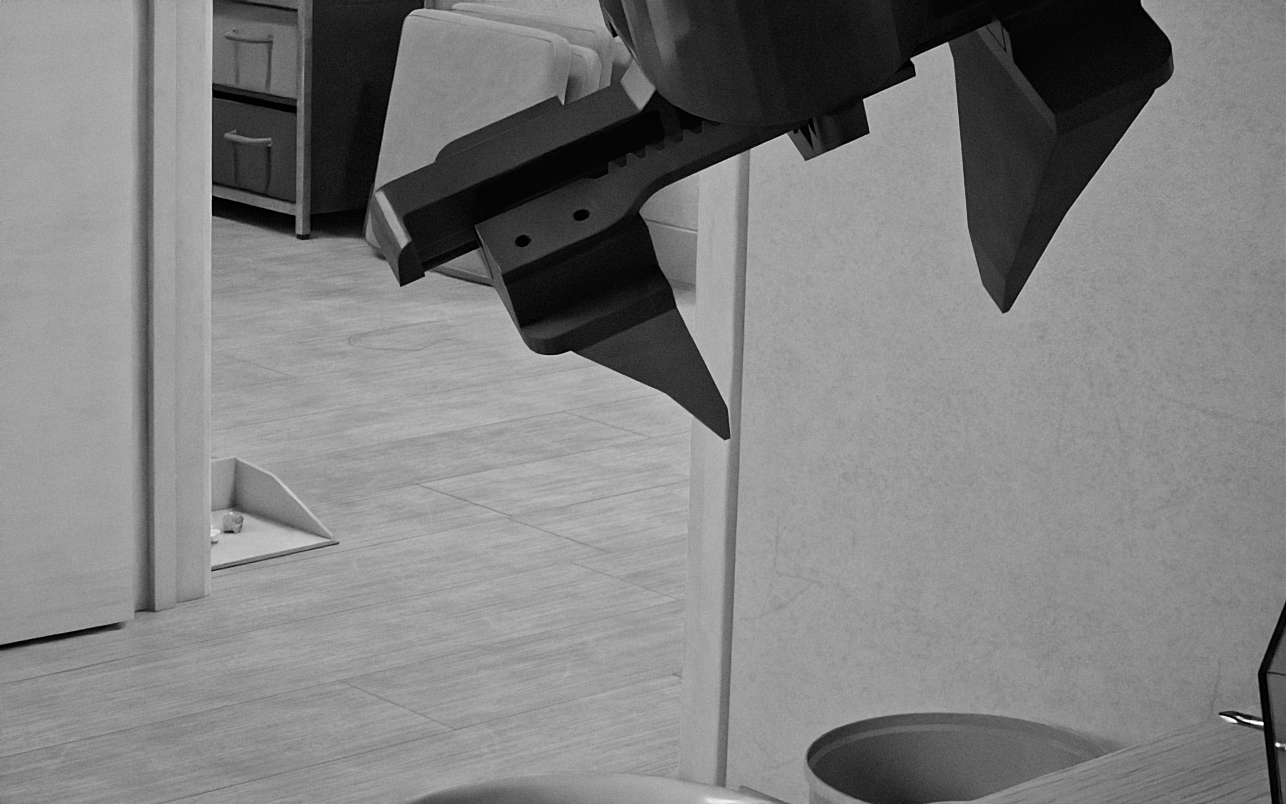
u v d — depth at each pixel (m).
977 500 2.470
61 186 3.285
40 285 3.289
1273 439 2.238
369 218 5.556
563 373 4.685
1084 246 2.357
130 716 3.143
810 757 2.285
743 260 2.640
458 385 4.597
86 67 3.280
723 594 2.691
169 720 3.135
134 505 3.463
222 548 3.732
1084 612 2.395
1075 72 0.609
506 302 0.603
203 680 3.260
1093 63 0.609
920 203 2.483
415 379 4.629
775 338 2.626
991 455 2.453
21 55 3.229
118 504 3.394
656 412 4.455
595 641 3.417
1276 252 2.218
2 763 2.998
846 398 2.570
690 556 2.720
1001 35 0.615
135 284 3.417
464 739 3.100
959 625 2.499
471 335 4.932
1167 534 2.324
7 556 3.319
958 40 0.643
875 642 2.574
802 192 2.583
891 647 2.560
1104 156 0.624
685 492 4.033
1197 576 2.305
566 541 3.802
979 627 2.482
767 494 2.654
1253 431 2.251
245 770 2.999
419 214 0.598
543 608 3.533
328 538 3.782
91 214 3.314
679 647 3.401
